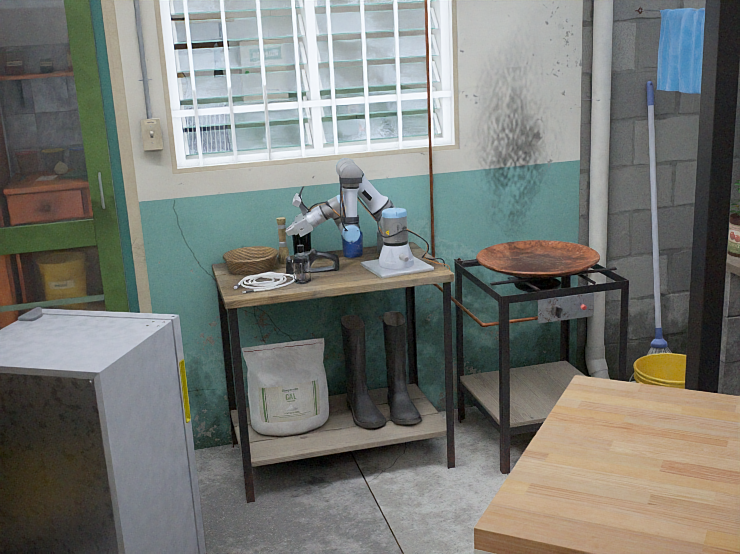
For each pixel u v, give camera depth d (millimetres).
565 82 3742
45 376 2379
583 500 1492
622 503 1478
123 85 3327
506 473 3455
